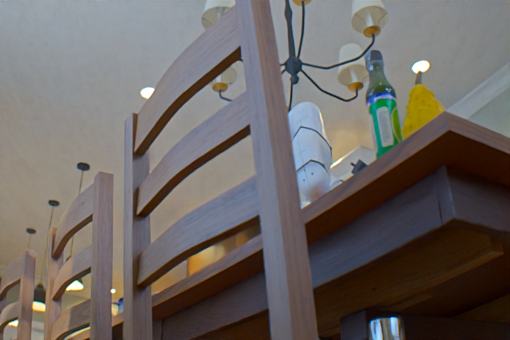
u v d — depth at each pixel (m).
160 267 0.788
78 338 1.589
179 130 4.492
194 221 0.741
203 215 0.728
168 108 0.890
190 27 3.632
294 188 0.622
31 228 6.263
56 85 4.199
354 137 4.405
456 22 3.404
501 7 3.276
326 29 3.545
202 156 0.771
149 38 3.738
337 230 0.845
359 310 0.905
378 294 0.900
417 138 0.681
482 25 3.403
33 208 5.845
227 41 0.804
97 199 1.182
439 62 3.689
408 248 0.713
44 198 5.632
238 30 0.790
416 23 3.441
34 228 6.255
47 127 4.632
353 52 2.122
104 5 3.554
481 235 0.749
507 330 0.997
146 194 0.909
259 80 0.701
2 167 5.235
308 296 0.548
